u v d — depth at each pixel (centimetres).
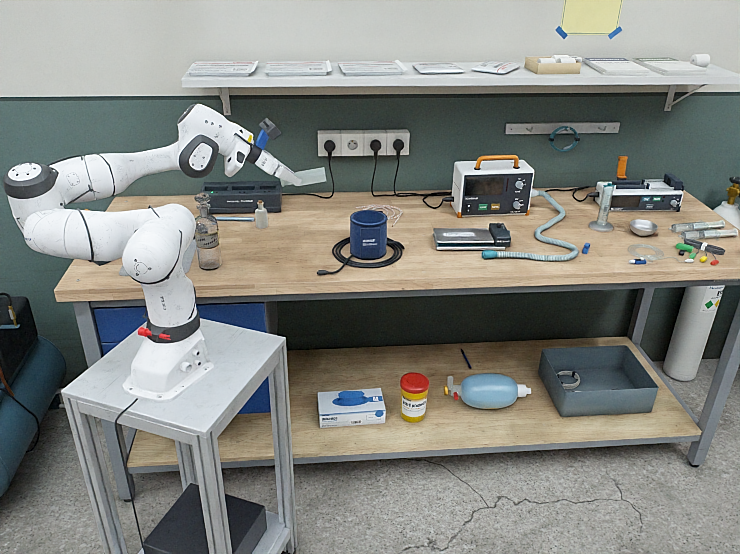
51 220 141.6
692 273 199.7
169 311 148.4
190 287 150.3
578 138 243.9
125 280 187.7
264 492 233.4
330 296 196.2
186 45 220.0
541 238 213.5
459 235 209.9
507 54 231.4
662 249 210.8
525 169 225.6
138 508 226.3
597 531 220.7
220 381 155.7
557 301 284.8
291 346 283.2
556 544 215.8
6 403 218.5
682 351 286.4
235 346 168.4
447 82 208.3
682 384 291.6
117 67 221.3
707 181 263.2
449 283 193.4
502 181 225.4
